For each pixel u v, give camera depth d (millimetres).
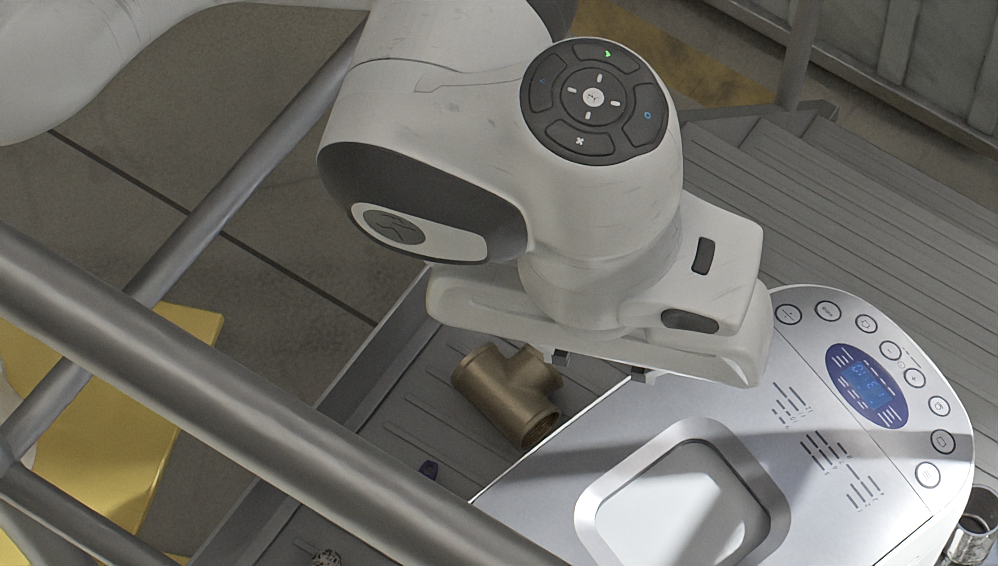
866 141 2775
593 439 1430
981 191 3051
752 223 1098
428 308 1156
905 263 2130
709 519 1426
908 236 2428
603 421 1440
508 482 1409
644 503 1425
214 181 2883
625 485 1427
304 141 2935
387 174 960
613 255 1003
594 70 957
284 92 2971
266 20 3028
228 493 2660
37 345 1680
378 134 961
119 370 750
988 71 2804
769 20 2988
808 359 1493
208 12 3021
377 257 2859
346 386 1664
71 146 2879
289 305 2804
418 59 982
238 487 2665
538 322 1145
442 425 1716
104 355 751
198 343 760
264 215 2867
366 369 1687
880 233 2144
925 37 2832
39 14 970
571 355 1765
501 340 1763
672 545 1413
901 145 3072
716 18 3142
